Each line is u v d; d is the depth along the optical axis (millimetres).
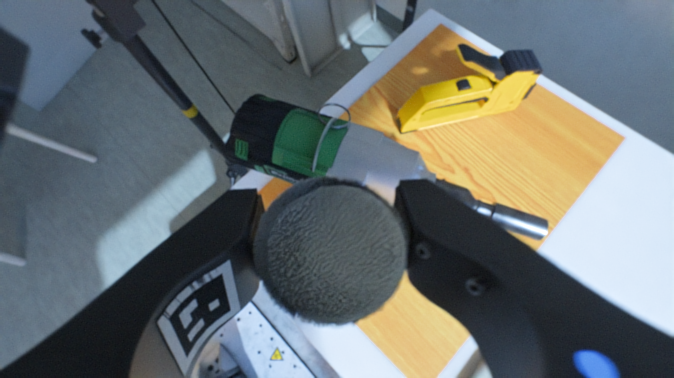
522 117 557
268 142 292
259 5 1498
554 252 481
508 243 70
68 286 1223
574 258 476
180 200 1312
